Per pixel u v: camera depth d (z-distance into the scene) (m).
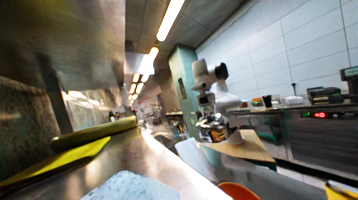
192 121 2.259
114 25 0.175
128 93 4.612
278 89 1.372
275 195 0.266
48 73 0.261
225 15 1.618
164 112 3.769
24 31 0.147
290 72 1.243
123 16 0.163
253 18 1.410
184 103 2.355
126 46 1.584
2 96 0.239
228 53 1.813
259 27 1.381
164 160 0.117
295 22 1.119
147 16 1.289
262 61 1.441
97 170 0.135
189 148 0.452
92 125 0.801
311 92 0.887
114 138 0.324
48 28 0.152
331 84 1.027
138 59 1.687
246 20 1.481
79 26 0.161
